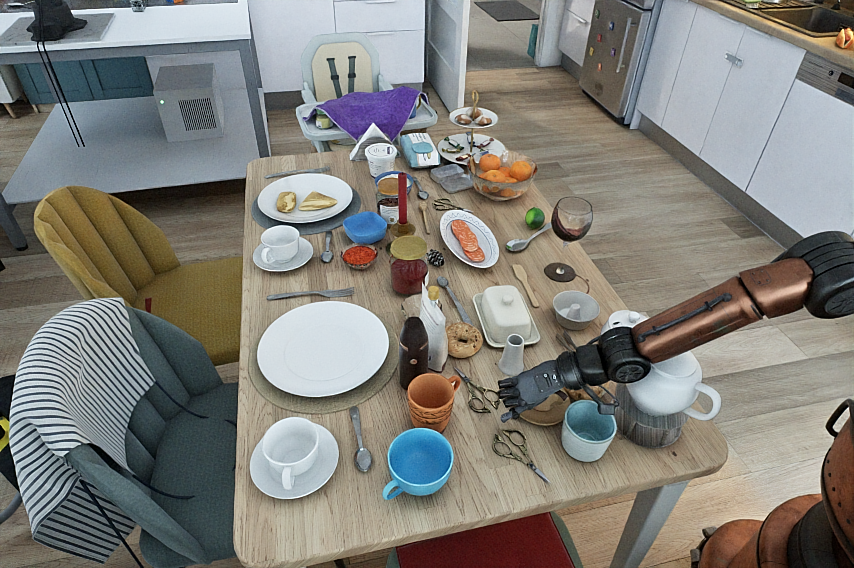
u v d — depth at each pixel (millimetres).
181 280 1736
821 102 2373
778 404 1988
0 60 2110
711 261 2638
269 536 838
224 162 2813
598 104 3997
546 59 4684
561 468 936
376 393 1051
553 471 931
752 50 2691
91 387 1083
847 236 753
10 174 3143
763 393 2025
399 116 1955
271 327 1144
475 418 1011
